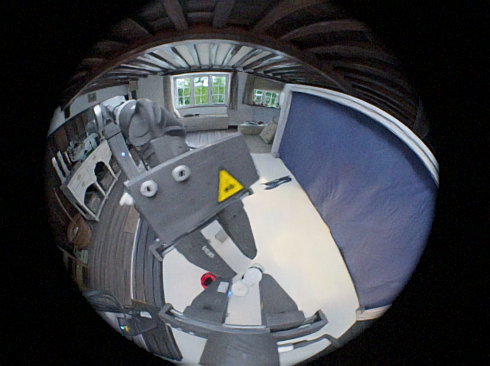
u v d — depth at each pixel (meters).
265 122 3.929
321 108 0.418
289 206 0.543
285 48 0.699
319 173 0.516
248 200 0.553
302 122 0.579
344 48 0.273
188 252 0.101
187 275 0.276
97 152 0.944
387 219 0.158
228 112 3.465
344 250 0.325
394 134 0.122
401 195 0.113
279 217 0.492
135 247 0.264
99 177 1.217
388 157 0.163
